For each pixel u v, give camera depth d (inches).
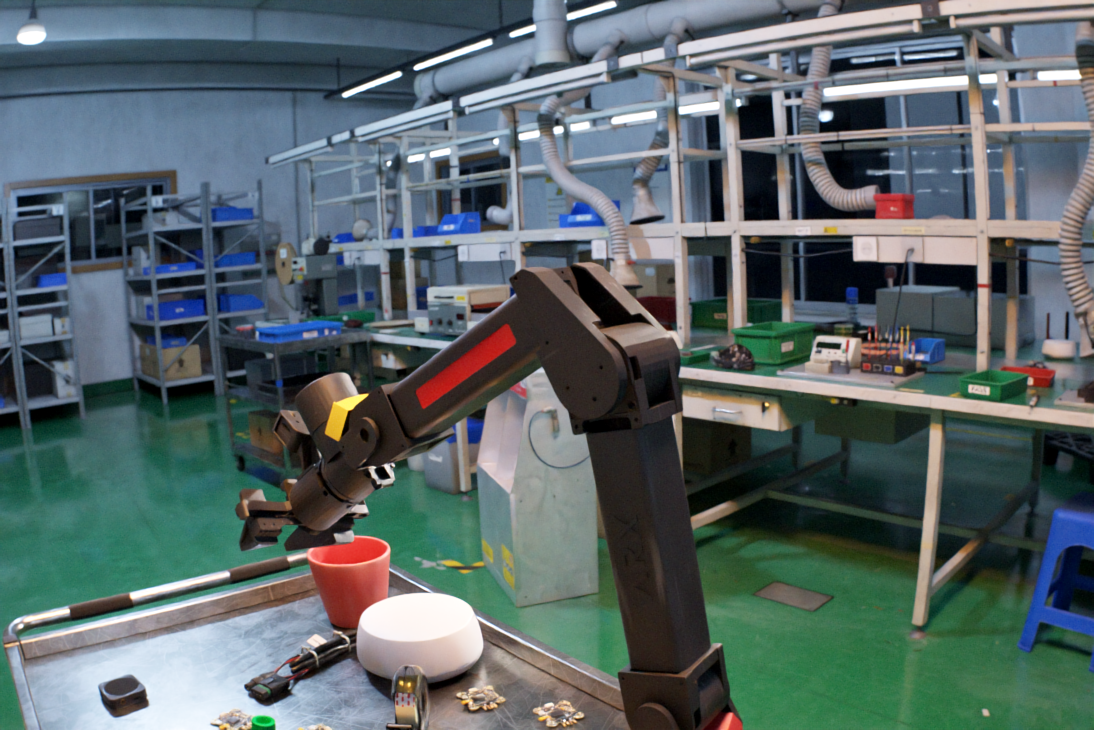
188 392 305.84
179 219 323.77
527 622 108.89
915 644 91.72
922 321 127.42
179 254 324.85
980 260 97.60
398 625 35.48
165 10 232.71
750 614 106.27
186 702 32.32
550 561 114.22
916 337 128.67
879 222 108.58
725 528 139.93
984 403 82.17
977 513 133.46
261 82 337.31
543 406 110.92
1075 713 69.12
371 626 35.44
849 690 83.83
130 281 312.12
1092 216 172.09
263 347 166.25
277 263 226.54
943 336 124.77
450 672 34.41
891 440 133.51
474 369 25.73
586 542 115.55
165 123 314.21
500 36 322.56
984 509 134.93
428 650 34.05
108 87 292.05
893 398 91.13
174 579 123.96
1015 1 75.68
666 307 171.83
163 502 165.63
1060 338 192.77
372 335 178.42
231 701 32.71
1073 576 90.13
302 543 35.11
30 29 188.24
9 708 79.54
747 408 110.43
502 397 127.60
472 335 25.52
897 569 114.93
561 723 31.07
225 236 338.53
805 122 121.94
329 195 369.71
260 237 301.18
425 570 128.51
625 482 22.81
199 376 292.09
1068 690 73.80
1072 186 183.46
